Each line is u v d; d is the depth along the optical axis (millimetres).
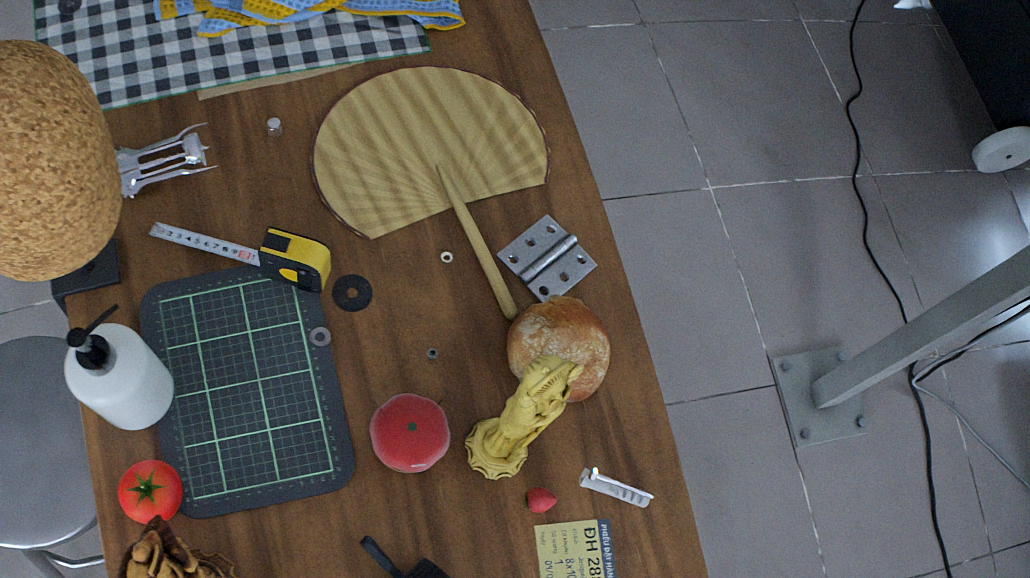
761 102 1770
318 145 930
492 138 934
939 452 1663
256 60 947
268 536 873
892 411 1673
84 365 749
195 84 941
